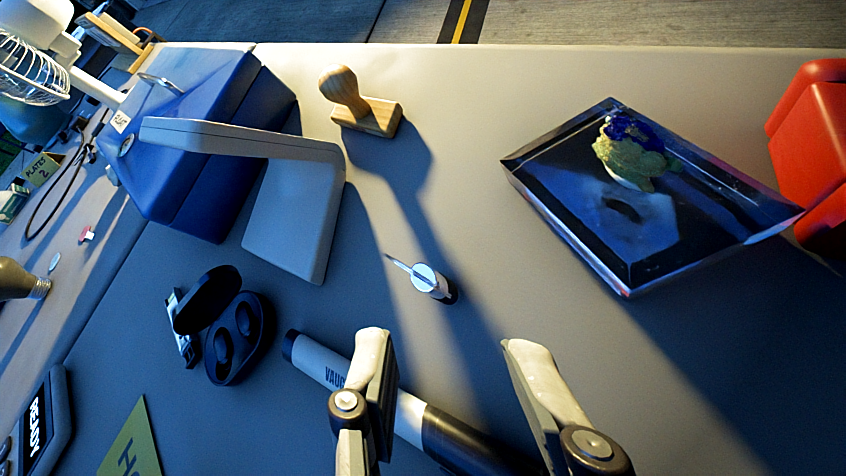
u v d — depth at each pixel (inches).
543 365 3.42
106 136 16.16
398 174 8.91
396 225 8.14
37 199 28.77
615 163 4.64
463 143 8.29
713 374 4.24
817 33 22.29
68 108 51.38
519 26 37.94
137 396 9.91
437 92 9.66
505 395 5.34
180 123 6.52
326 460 6.27
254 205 10.71
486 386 5.54
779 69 5.48
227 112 11.31
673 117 6.04
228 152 6.57
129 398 10.05
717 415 4.04
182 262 12.23
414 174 8.63
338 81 8.87
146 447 8.65
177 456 8.08
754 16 25.08
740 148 5.27
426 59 10.66
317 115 12.37
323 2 70.95
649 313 4.90
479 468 4.66
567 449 2.51
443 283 5.76
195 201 10.62
